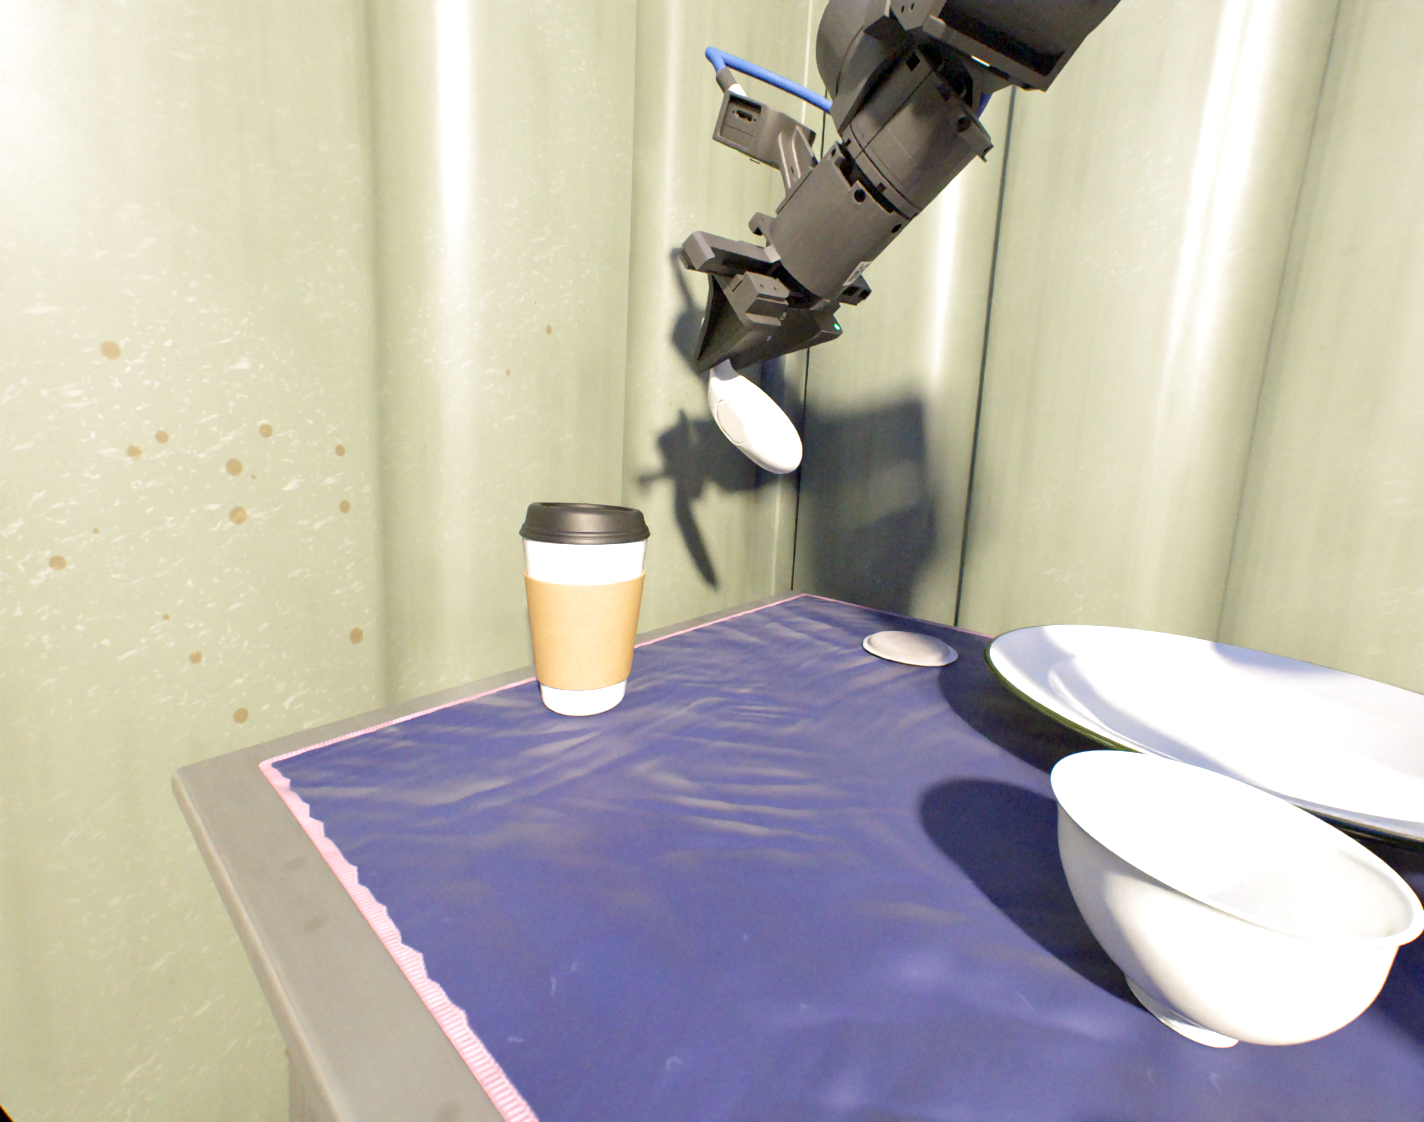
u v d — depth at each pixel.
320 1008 0.139
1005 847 0.208
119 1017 0.273
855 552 0.598
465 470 0.385
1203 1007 0.128
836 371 0.598
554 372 0.413
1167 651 0.368
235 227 0.269
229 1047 0.309
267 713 0.301
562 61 0.389
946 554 0.561
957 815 0.226
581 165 0.409
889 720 0.307
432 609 0.384
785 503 0.630
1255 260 0.413
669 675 0.351
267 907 0.166
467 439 0.383
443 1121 0.118
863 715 0.311
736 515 0.608
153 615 0.263
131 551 0.255
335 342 0.305
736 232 0.553
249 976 0.311
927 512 0.570
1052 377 0.475
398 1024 0.136
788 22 0.574
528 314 0.391
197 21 0.254
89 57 0.232
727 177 0.533
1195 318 0.434
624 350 0.461
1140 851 0.176
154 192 0.249
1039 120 0.470
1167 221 0.424
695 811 0.219
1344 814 0.201
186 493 0.267
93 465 0.244
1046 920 0.176
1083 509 0.468
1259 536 0.408
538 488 0.414
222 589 0.280
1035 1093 0.128
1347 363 0.374
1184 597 0.448
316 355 0.299
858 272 0.315
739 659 0.386
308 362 0.296
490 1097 0.121
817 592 0.629
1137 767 0.178
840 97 0.281
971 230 0.527
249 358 0.278
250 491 0.284
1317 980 0.117
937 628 0.486
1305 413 0.386
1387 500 0.367
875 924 0.170
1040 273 0.476
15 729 0.249
